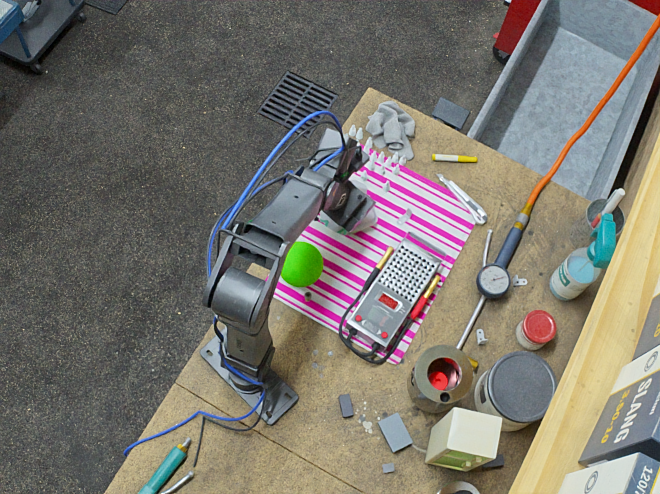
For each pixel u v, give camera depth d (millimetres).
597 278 1409
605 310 613
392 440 1254
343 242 1408
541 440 567
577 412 577
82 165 2435
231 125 2523
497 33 2625
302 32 2698
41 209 2363
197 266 2314
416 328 1348
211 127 2516
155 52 2632
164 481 1205
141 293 2269
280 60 2642
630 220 655
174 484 1219
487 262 1411
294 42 2677
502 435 1281
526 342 1322
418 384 1168
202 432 1252
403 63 2665
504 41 2508
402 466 1252
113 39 2649
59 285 2264
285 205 1032
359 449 1260
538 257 1420
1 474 2023
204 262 2321
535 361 1232
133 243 2333
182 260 2320
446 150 1504
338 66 2644
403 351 1330
